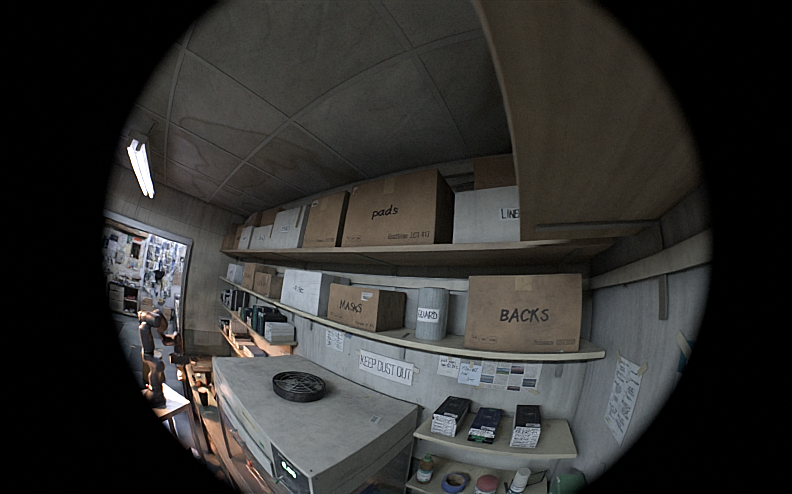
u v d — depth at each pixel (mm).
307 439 385
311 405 584
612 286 416
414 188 744
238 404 441
